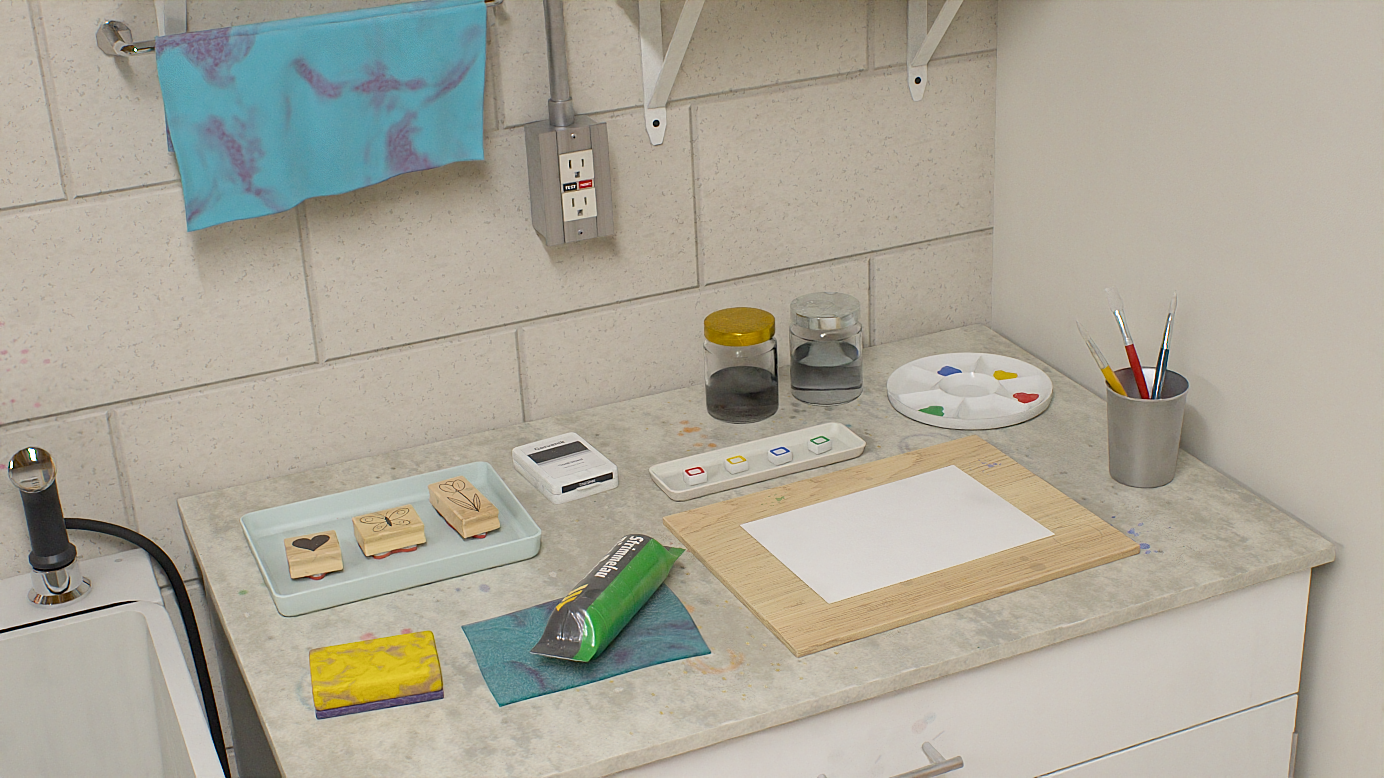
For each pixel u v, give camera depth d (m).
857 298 2.040
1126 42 1.780
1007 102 1.999
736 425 1.892
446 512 1.705
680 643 1.514
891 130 1.980
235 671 1.717
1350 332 1.570
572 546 1.675
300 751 1.402
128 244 1.696
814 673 1.468
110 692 1.703
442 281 1.834
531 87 1.799
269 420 1.813
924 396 1.913
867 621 1.519
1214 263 1.723
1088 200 1.894
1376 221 1.514
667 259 1.927
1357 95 1.505
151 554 1.782
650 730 1.407
